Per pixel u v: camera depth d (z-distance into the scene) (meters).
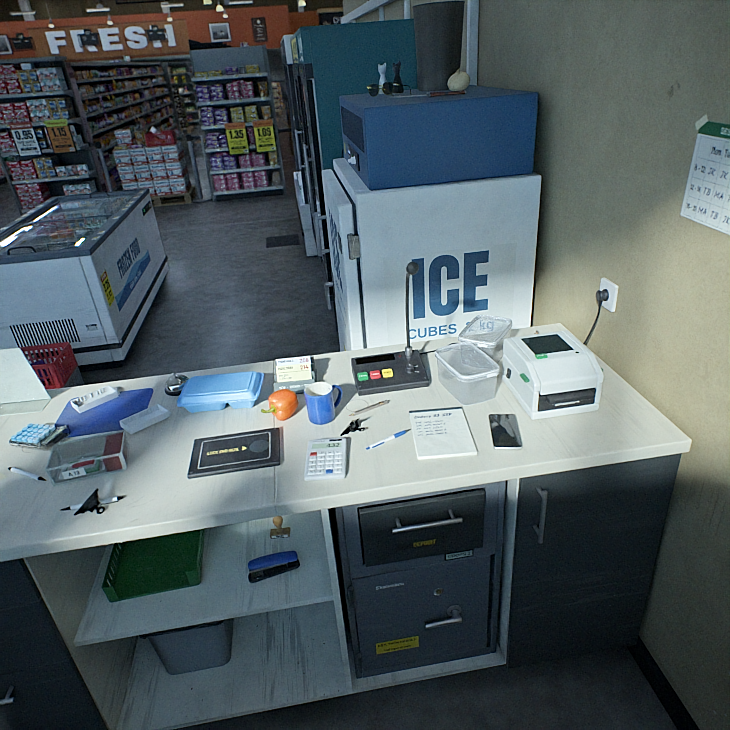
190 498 1.346
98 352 3.894
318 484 1.358
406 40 3.386
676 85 1.333
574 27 1.738
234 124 8.228
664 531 1.618
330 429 1.555
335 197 2.072
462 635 1.742
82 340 3.837
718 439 1.349
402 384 1.703
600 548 1.578
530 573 1.583
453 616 1.654
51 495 1.392
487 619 1.724
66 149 8.057
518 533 1.501
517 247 2.100
